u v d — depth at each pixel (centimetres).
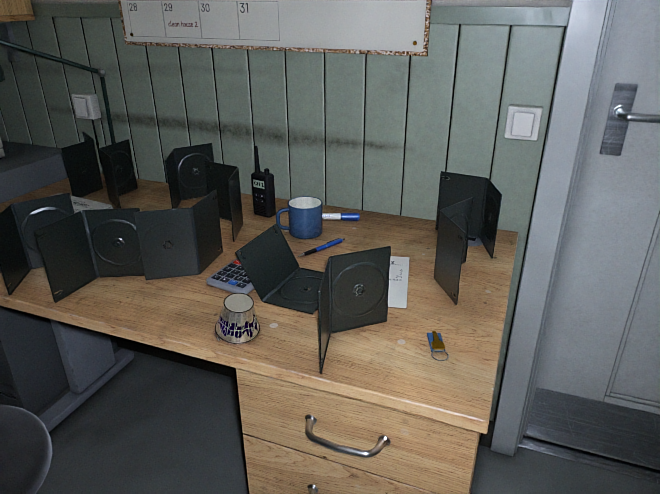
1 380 175.0
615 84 115.6
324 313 82.1
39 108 170.2
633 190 123.4
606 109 118.4
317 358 84.7
